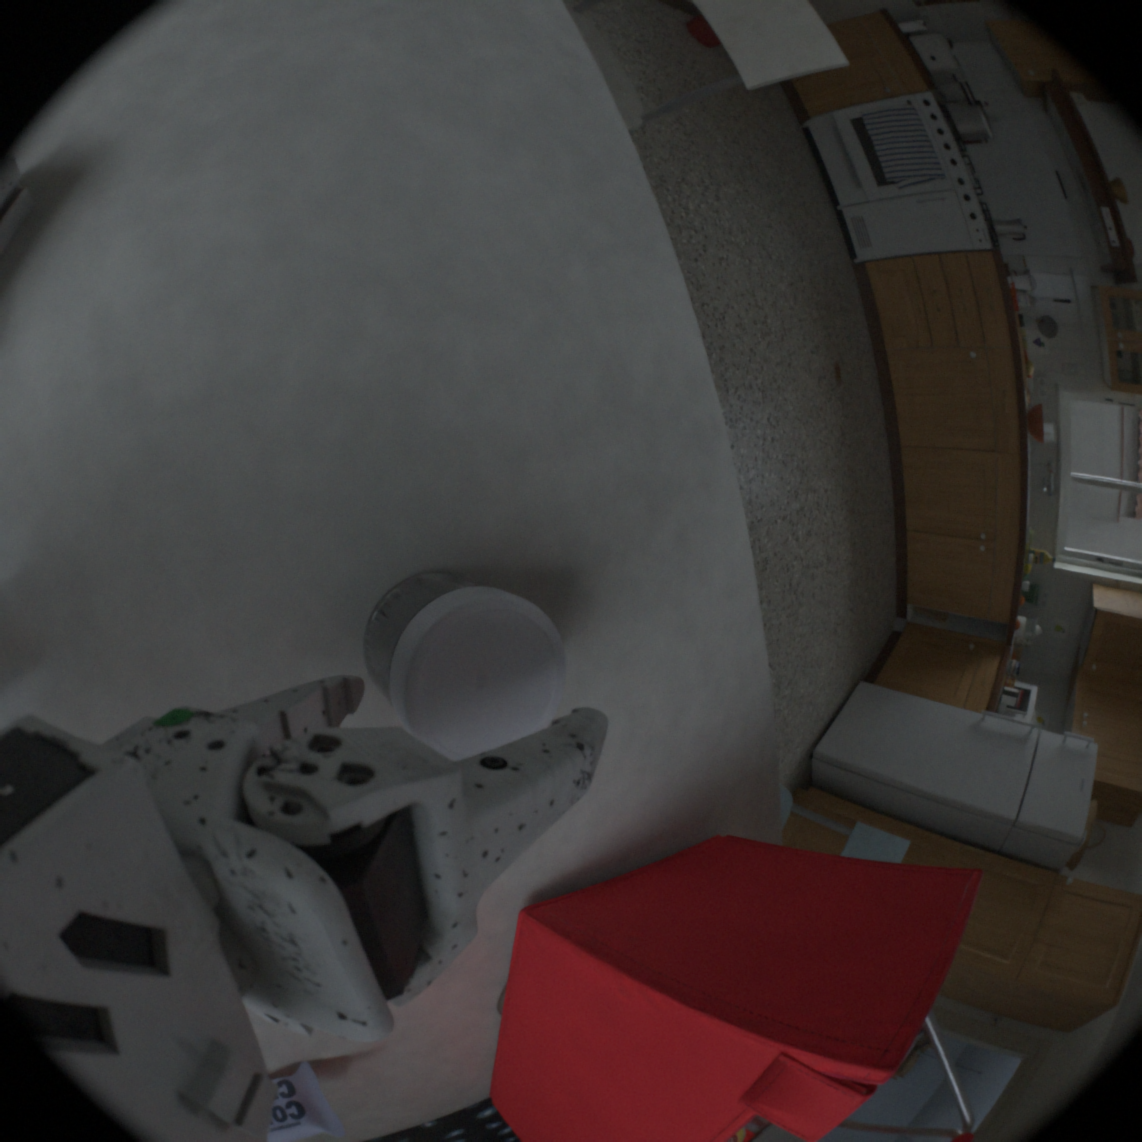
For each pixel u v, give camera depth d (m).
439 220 0.156
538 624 0.151
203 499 0.127
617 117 0.194
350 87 0.112
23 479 0.078
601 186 0.198
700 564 0.280
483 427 0.187
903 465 2.393
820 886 0.223
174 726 0.057
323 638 0.160
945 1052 0.131
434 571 0.184
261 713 0.095
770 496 1.676
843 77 1.247
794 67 0.355
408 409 0.167
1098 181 0.617
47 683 0.090
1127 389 1.179
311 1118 0.108
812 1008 0.118
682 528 0.266
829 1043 0.095
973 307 1.605
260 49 0.076
